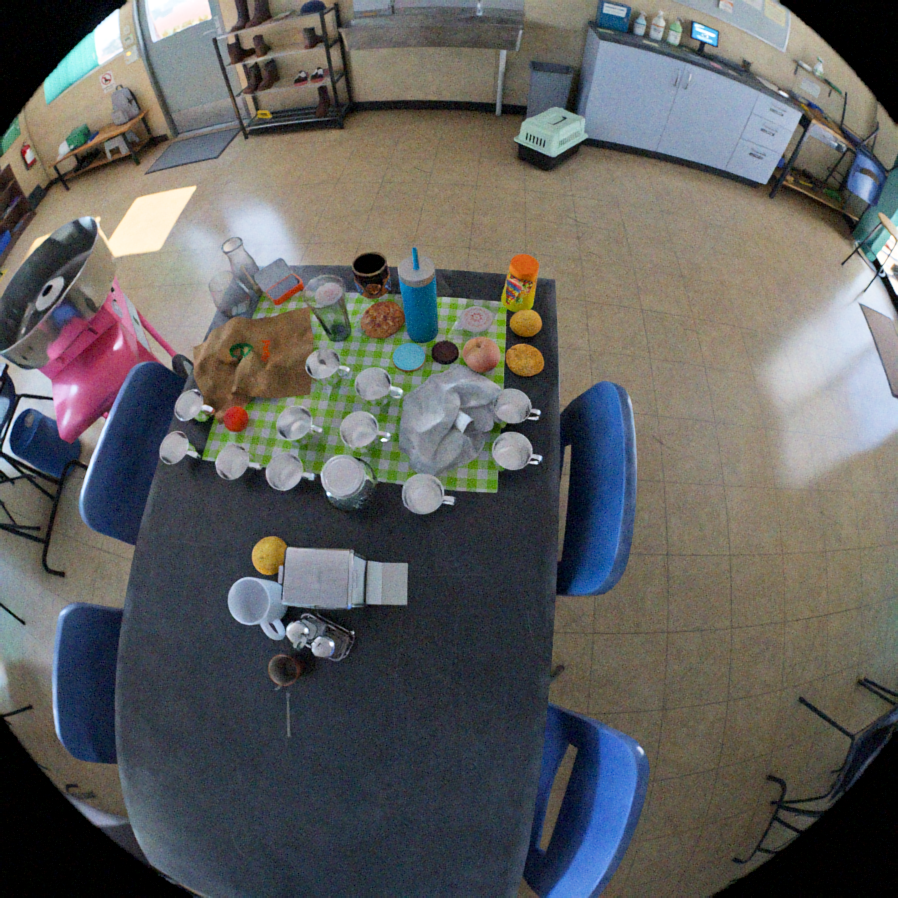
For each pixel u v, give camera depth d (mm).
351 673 667
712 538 1472
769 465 1593
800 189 2314
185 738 588
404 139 2584
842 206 2325
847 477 1556
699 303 1963
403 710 641
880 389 1776
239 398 884
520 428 862
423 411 872
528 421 868
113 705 669
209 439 850
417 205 2242
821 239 2332
